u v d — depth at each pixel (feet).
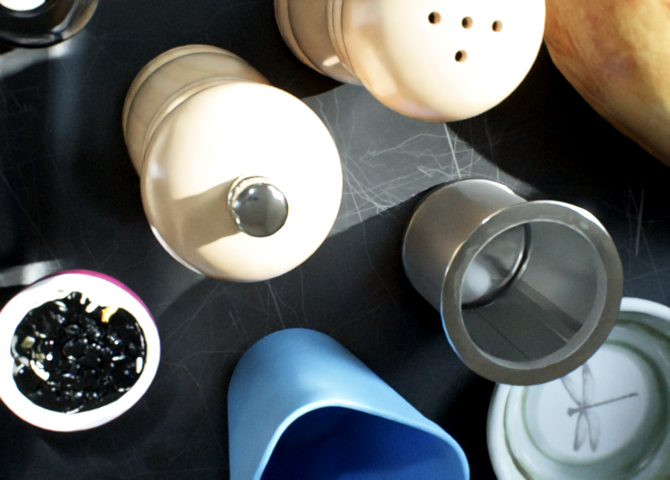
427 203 1.321
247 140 0.858
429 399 1.419
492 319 1.340
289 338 1.286
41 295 1.185
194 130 0.860
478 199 1.248
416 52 0.875
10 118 1.221
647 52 1.207
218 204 0.859
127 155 1.259
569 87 1.357
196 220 0.865
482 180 1.338
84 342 1.207
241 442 1.146
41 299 1.186
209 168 0.855
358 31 0.888
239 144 0.856
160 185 0.868
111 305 1.205
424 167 1.341
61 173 1.247
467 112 0.919
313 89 1.287
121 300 1.206
